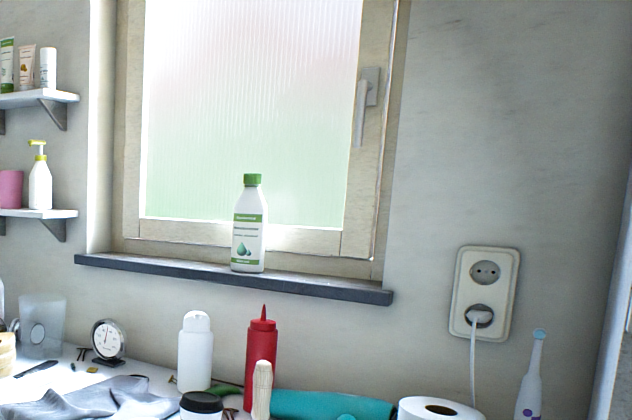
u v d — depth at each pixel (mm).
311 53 1154
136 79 1410
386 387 1034
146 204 1455
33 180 1421
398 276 1001
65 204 1497
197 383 1153
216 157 1316
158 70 1388
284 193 1220
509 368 911
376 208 1108
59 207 1513
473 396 881
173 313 1316
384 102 1062
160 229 1414
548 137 848
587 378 850
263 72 1220
